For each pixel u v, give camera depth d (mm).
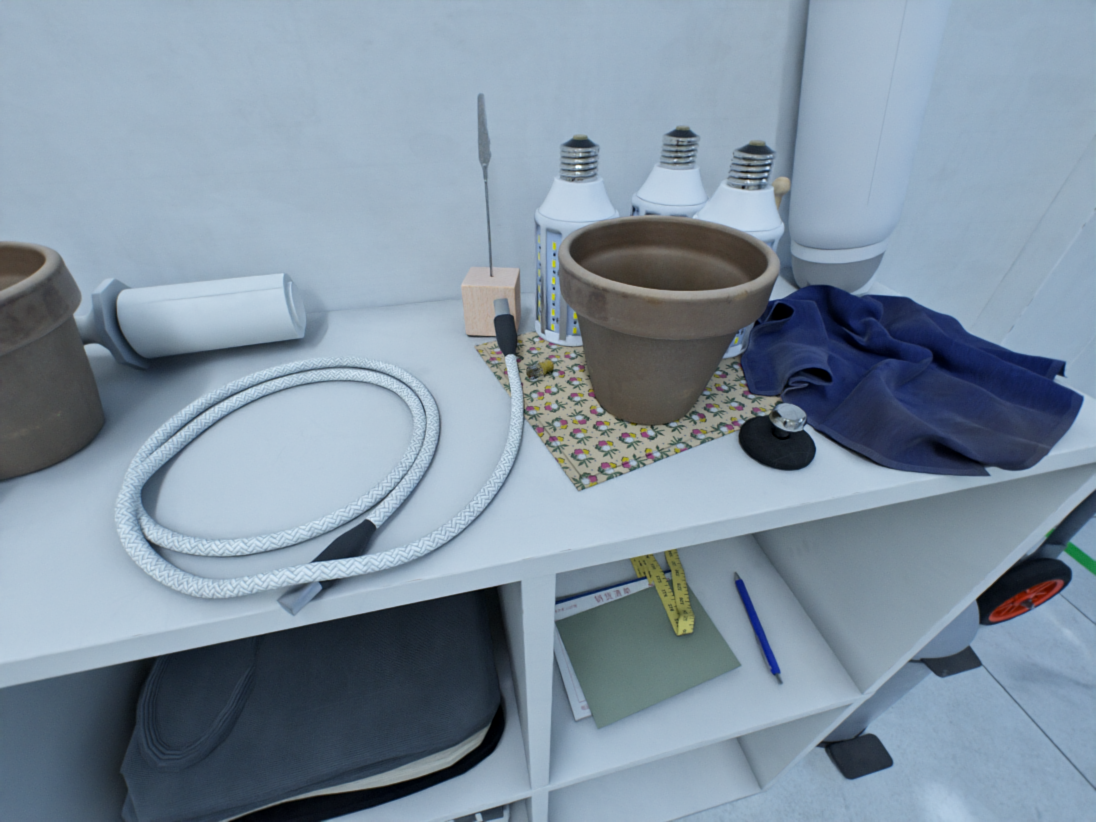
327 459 270
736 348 348
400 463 258
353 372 326
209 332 326
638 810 762
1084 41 418
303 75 313
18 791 341
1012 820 768
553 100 354
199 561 219
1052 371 322
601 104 363
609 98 362
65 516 238
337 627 477
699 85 370
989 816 772
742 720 516
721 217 300
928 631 444
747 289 215
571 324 354
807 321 369
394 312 409
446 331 385
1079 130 473
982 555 387
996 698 908
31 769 352
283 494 250
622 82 357
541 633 271
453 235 398
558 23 327
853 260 395
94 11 275
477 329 372
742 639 584
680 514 241
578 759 487
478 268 379
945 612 425
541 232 321
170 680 436
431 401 301
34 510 241
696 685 534
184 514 240
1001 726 872
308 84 316
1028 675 941
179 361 348
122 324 310
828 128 348
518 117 356
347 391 321
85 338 319
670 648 565
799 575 613
